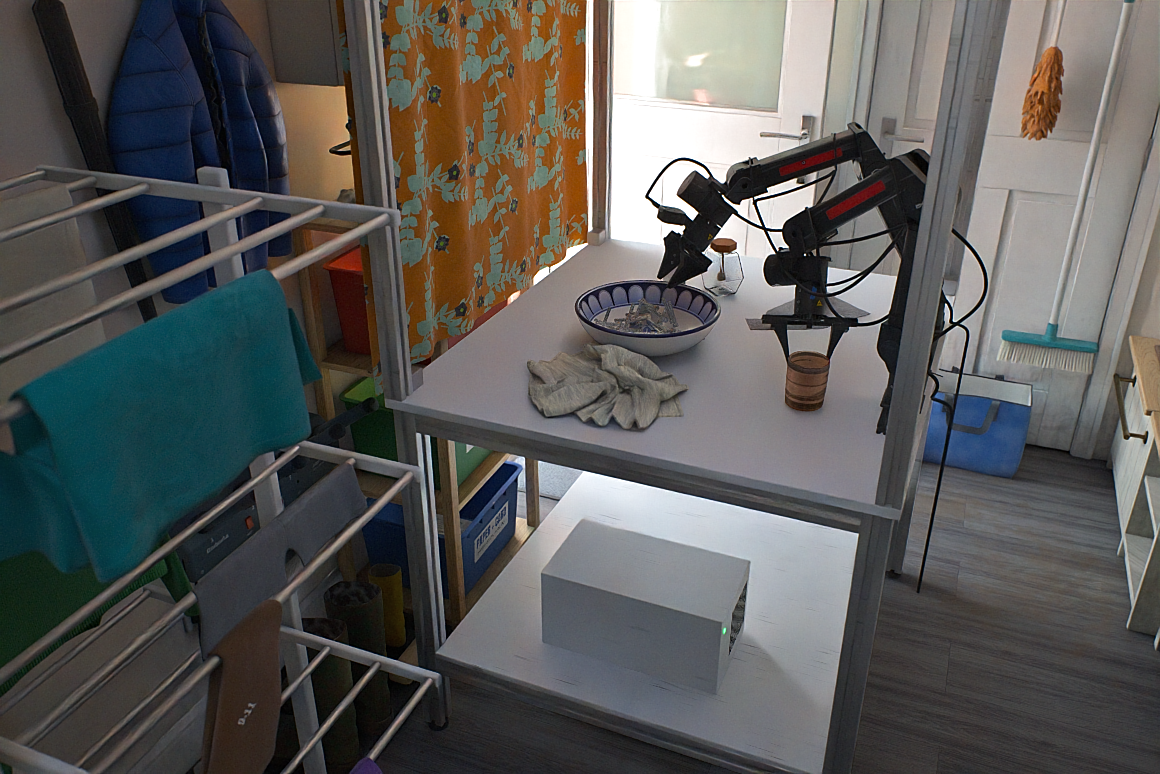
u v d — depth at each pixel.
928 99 2.992
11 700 1.583
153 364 0.910
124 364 0.883
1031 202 3.003
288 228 1.237
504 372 1.931
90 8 1.584
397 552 2.532
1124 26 2.661
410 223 1.845
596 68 2.445
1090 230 2.970
